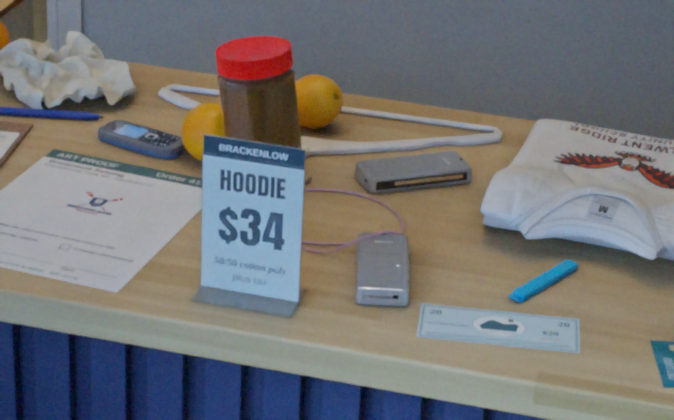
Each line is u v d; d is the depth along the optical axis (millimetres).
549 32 3206
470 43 3254
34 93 2092
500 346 1656
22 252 1777
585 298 1751
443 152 2011
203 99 2165
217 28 3371
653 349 1665
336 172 1991
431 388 1630
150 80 2212
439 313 1707
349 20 3295
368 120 2132
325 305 1710
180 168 1979
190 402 1753
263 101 1888
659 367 1635
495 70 3264
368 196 1932
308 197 1928
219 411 1732
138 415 1777
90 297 1701
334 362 1645
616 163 1968
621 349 1663
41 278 1730
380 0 3263
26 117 2086
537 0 3186
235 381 1712
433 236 1858
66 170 1958
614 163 1968
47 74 2158
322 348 1642
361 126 2114
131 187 1927
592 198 1848
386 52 3304
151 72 2236
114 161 1986
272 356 1659
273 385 1702
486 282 1771
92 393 1762
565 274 1789
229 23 3361
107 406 1764
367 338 1657
